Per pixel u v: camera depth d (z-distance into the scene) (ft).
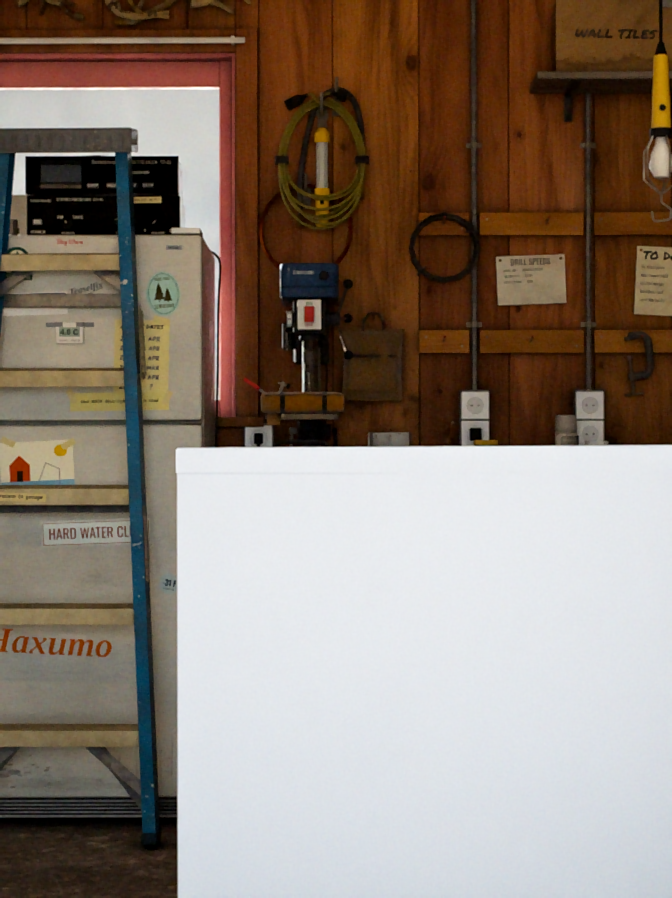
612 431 21.851
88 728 18.469
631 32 21.000
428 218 21.625
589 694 6.507
